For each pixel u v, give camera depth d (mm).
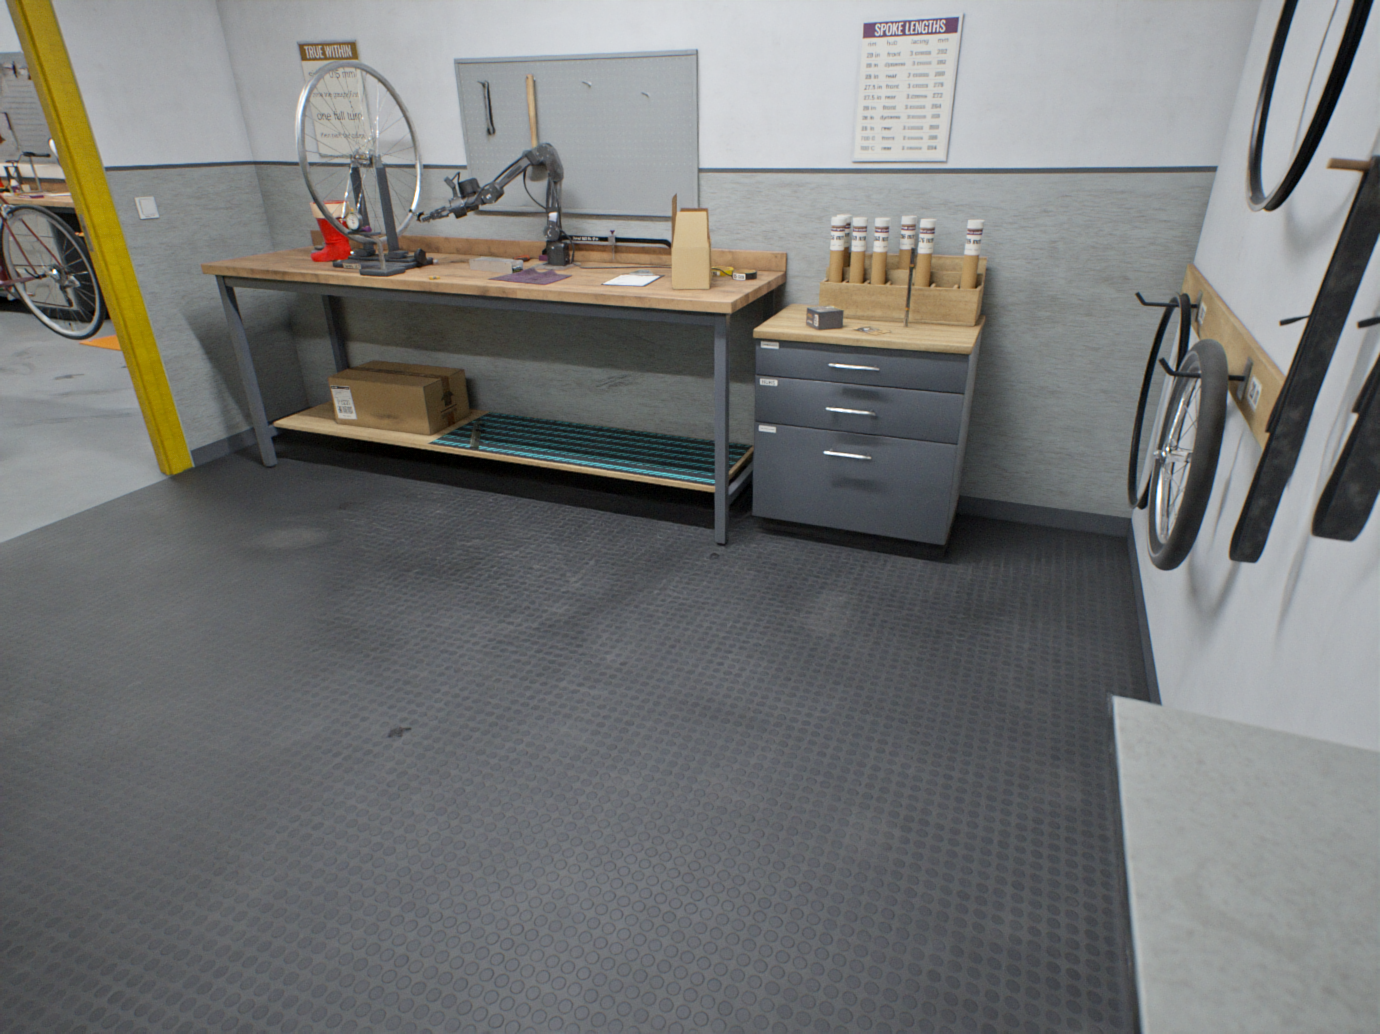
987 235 2875
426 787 1980
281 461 3915
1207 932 590
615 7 3039
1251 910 607
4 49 6599
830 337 2734
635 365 3586
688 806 1912
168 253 3606
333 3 3449
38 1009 1517
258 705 2272
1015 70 2663
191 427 3816
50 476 3775
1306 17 1862
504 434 3624
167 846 1839
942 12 2675
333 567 2971
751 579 2853
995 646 2476
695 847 1805
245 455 3991
